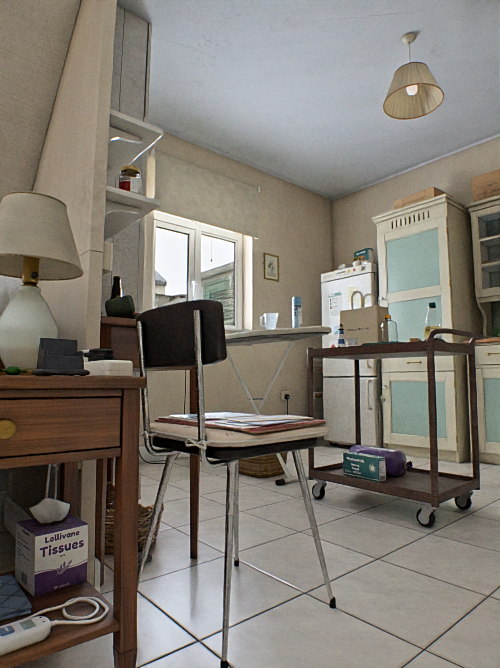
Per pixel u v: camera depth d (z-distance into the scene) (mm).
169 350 1039
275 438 990
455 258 3252
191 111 3239
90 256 1190
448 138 3577
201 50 2617
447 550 1479
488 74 2789
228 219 3765
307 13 2336
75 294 1254
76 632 729
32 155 1686
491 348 3007
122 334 1333
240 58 2687
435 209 3302
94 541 1136
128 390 807
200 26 2429
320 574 1308
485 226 3498
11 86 1511
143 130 1381
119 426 795
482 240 3281
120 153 1523
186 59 2693
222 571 1331
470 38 2485
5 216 907
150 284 3288
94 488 1147
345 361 3777
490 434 2982
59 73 1558
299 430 1054
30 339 909
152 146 3387
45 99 1588
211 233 3619
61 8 1439
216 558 1434
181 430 1031
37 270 977
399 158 3926
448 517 1840
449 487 1860
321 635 984
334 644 948
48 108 1612
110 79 1265
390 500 2122
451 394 3097
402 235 3483
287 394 4050
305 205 4523
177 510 1968
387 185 4288
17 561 918
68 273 1078
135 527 794
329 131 3504
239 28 2445
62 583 888
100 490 1241
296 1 2257
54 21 1453
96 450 766
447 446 3093
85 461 1138
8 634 675
